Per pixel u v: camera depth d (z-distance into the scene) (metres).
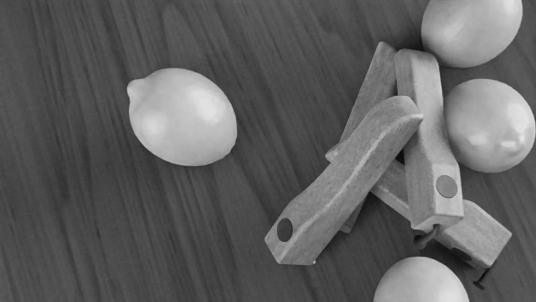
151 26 0.708
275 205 0.675
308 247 0.630
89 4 0.713
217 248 0.668
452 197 0.604
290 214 0.625
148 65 0.701
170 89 0.630
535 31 0.704
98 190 0.679
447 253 0.665
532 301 0.657
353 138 0.604
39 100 0.696
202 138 0.635
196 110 0.630
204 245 0.669
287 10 0.710
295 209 0.622
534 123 0.634
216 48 0.703
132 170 0.682
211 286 0.662
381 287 0.619
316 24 0.707
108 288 0.662
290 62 0.700
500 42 0.651
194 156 0.642
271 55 0.701
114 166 0.683
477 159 0.628
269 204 0.675
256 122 0.689
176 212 0.675
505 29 0.646
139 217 0.674
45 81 0.699
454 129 0.632
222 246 0.669
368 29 0.705
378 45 0.679
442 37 0.655
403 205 0.635
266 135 0.687
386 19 0.707
